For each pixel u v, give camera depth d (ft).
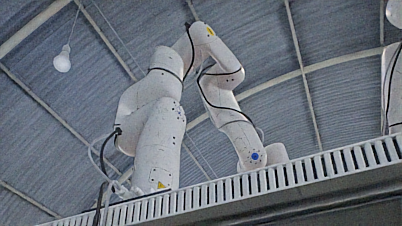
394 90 2.961
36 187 16.919
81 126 16.867
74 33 14.245
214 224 1.692
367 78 18.731
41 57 14.244
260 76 18.591
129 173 19.423
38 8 13.145
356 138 22.941
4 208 16.212
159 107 2.422
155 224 1.710
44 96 15.120
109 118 17.418
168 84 2.648
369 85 19.101
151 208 1.709
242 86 18.899
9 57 13.597
